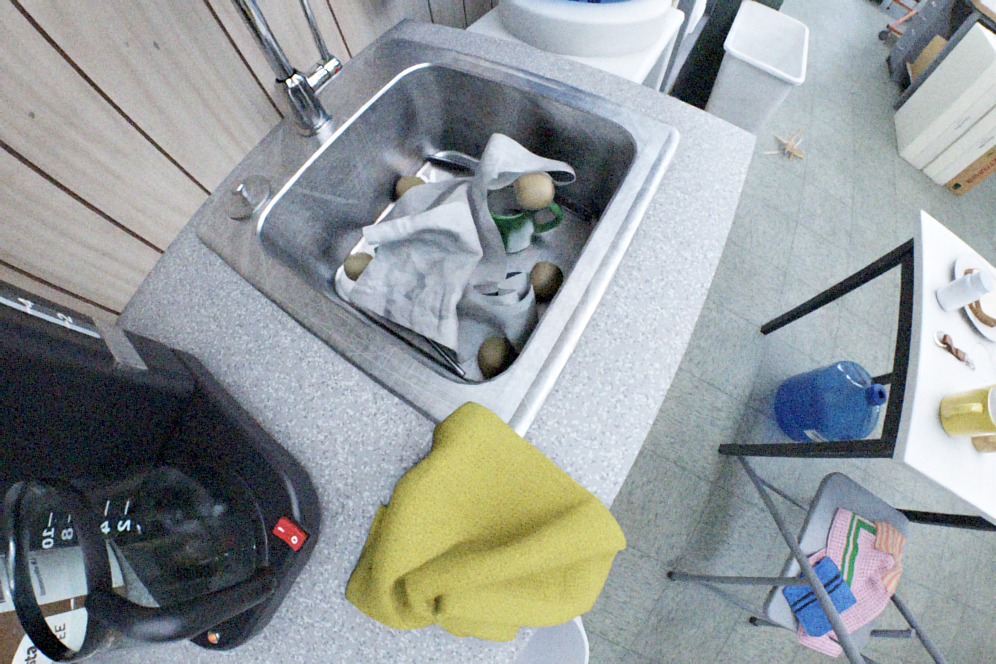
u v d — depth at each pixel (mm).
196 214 394
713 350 1211
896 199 1443
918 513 614
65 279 267
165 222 362
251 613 201
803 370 1164
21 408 125
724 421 1120
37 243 226
